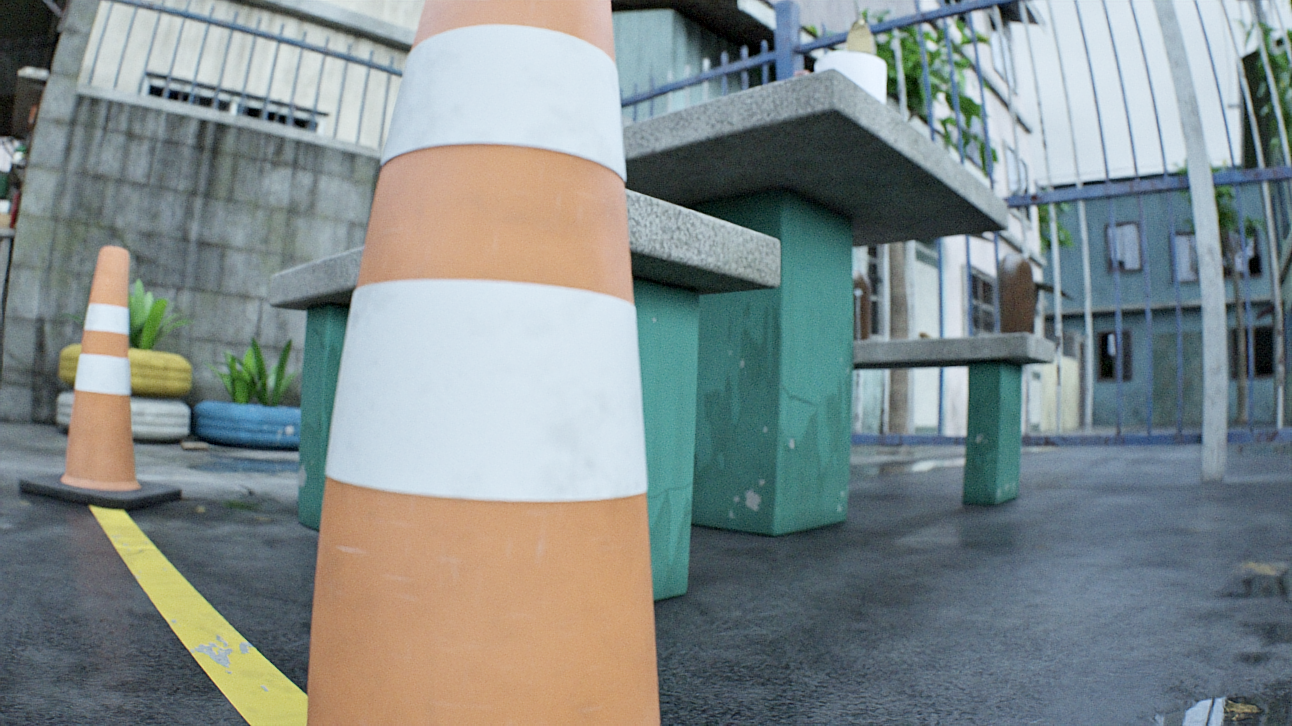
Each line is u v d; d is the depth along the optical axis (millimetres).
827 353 1515
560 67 258
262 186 3265
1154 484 1973
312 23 5063
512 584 219
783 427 1392
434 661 211
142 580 696
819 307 1502
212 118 3081
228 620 626
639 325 865
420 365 231
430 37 266
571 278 247
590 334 247
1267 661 413
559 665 220
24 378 2443
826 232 1540
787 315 1418
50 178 2541
